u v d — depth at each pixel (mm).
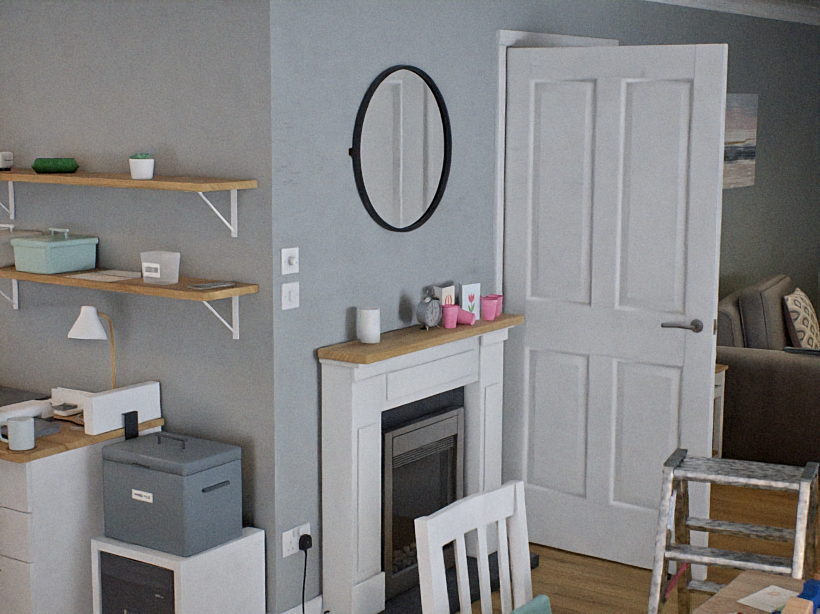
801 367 6609
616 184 5260
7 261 4861
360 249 4788
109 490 4413
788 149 8368
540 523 5657
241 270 4480
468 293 5169
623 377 5348
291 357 4523
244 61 4363
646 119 5156
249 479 4575
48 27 4857
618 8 6281
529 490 5669
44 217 4993
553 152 5412
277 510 4535
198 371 4647
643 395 5304
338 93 4604
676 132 5089
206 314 4594
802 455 6656
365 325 4697
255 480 4560
